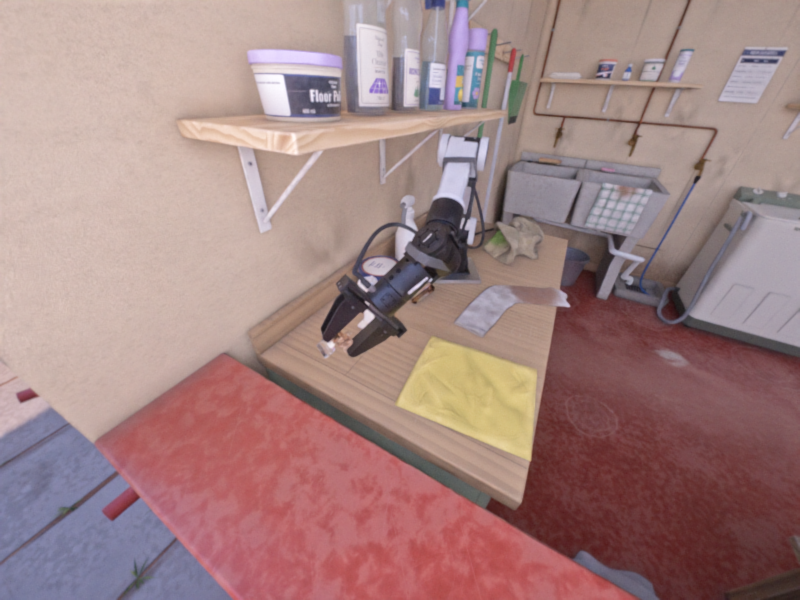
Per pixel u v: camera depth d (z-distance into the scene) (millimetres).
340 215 724
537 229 1064
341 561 302
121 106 324
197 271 455
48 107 278
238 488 354
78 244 326
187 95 376
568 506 1150
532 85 2288
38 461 1201
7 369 1576
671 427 1448
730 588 955
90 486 1137
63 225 311
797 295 1705
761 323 1850
